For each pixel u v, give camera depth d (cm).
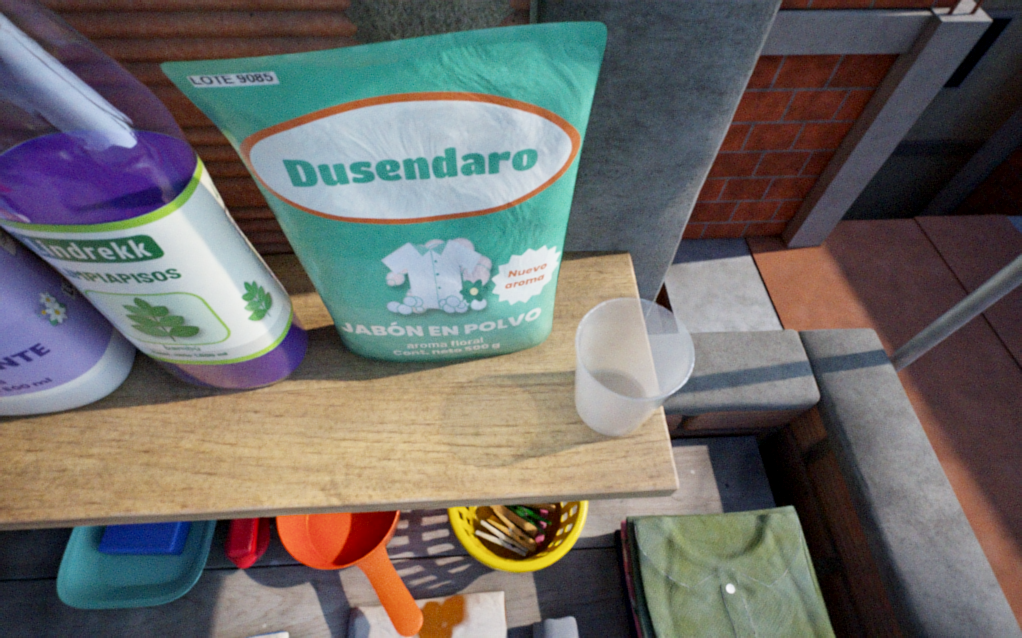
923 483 67.3
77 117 31.0
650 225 40.3
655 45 28.0
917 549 63.0
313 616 69.4
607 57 28.5
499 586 71.7
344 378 35.9
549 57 20.6
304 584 71.3
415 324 31.9
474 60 20.2
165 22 26.8
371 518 75.7
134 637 67.7
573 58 20.8
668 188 37.1
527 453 33.4
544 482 32.5
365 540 74.1
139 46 27.8
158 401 34.8
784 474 85.9
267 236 40.5
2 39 27.3
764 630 59.9
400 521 75.9
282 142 21.5
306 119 20.6
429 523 75.9
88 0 25.7
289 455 33.0
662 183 36.7
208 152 33.6
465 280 29.2
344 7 26.7
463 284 29.4
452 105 21.3
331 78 19.5
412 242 26.8
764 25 27.5
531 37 19.9
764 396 73.4
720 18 27.0
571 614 70.1
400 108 21.0
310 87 19.6
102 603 67.1
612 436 34.1
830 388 74.2
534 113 22.1
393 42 18.8
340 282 28.8
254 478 32.2
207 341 29.8
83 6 25.9
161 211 22.4
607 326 38.6
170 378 35.7
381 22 27.1
